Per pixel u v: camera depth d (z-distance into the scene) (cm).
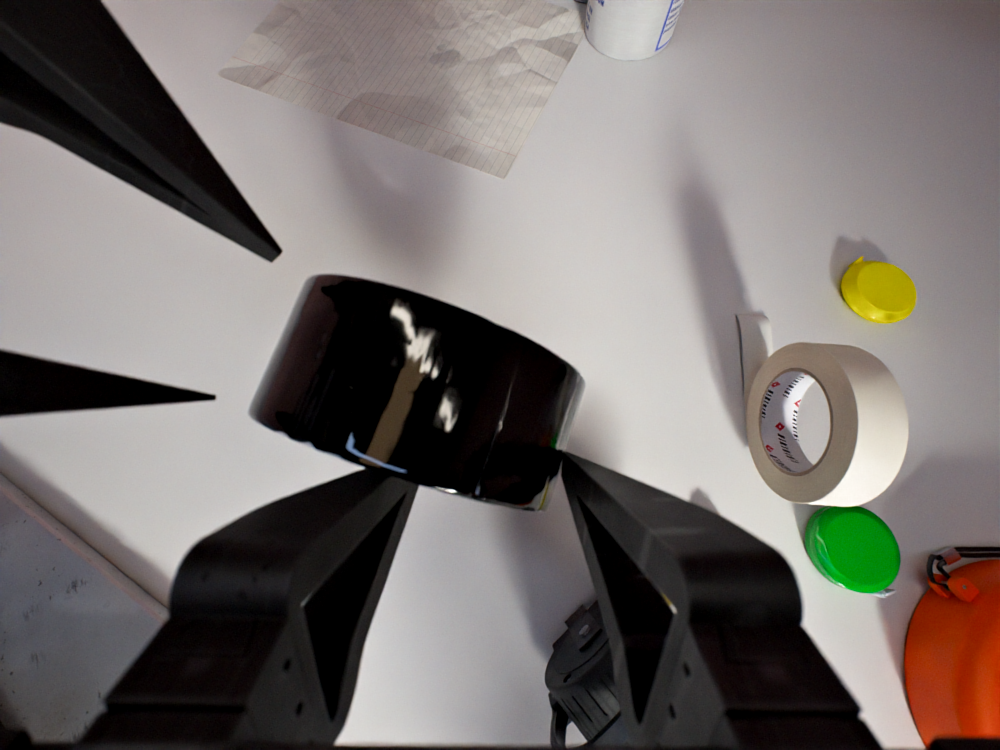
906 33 37.4
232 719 5.3
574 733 22.8
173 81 37.5
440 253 31.8
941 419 27.4
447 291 30.8
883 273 29.1
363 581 10.2
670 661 7.2
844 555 24.0
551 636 24.2
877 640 23.8
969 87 35.5
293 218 33.0
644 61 37.1
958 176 32.9
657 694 7.7
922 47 36.9
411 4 39.8
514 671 23.7
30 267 32.2
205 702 5.4
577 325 29.8
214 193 10.1
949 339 29.0
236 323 30.4
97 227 33.1
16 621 24.0
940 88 35.5
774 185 33.0
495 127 35.2
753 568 6.8
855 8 38.5
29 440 28.2
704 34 37.9
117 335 30.3
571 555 25.4
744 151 34.0
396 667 23.9
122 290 31.4
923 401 27.7
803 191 32.8
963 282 30.2
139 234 32.8
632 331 29.6
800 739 5.3
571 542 25.6
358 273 31.4
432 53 37.8
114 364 29.7
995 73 35.9
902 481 26.3
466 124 35.4
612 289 30.6
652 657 9.2
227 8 40.2
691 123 34.9
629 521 8.8
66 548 25.1
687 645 6.6
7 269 32.2
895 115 34.8
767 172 33.3
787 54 37.0
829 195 32.6
